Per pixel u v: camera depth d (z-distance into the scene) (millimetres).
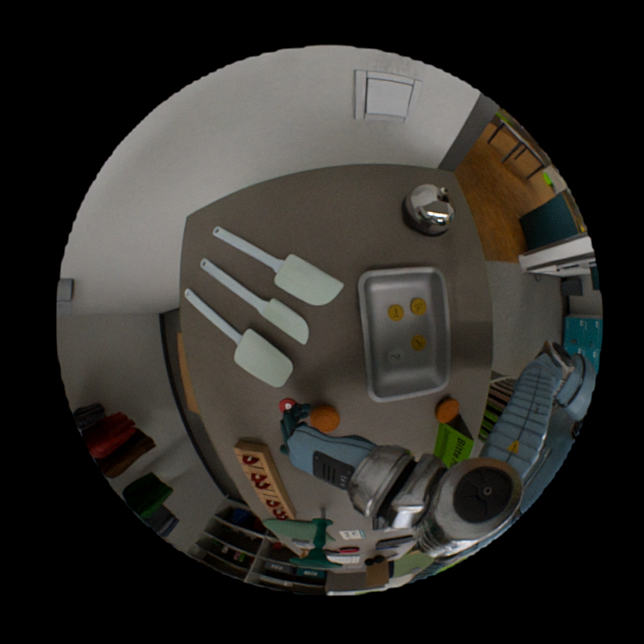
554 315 872
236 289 215
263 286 220
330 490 225
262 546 624
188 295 226
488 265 999
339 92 71
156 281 492
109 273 240
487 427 350
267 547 663
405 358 204
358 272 208
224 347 230
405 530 216
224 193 218
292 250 215
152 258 322
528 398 78
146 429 764
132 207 121
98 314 487
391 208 200
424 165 188
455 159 151
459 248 193
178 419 1214
